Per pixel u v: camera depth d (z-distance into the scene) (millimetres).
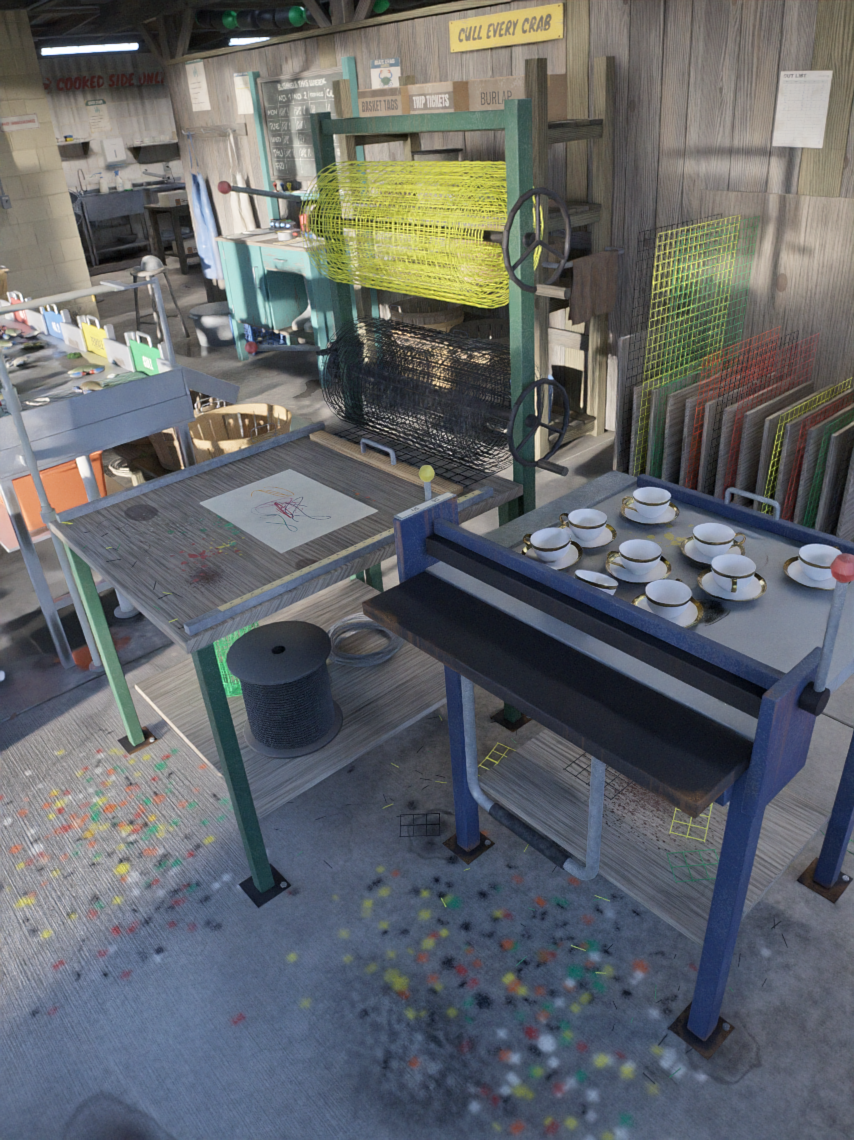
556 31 3857
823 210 3241
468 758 1678
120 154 11413
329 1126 1582
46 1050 1743
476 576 1618
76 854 2228
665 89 3586
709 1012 1622
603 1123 1553
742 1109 1552
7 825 2334
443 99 3978
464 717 1628
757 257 3528
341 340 2601
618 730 1272
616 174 3944
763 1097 1568
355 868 2136
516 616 1565
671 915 1678
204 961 1921
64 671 2981
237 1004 1821
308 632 2241
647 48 3569
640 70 3636
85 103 10986
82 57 10753
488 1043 1710
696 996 1634
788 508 3242
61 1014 1817
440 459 2387
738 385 3651
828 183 3231
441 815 2275
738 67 3311
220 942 1965
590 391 4493
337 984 1851
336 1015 1786
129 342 3182
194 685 2497
